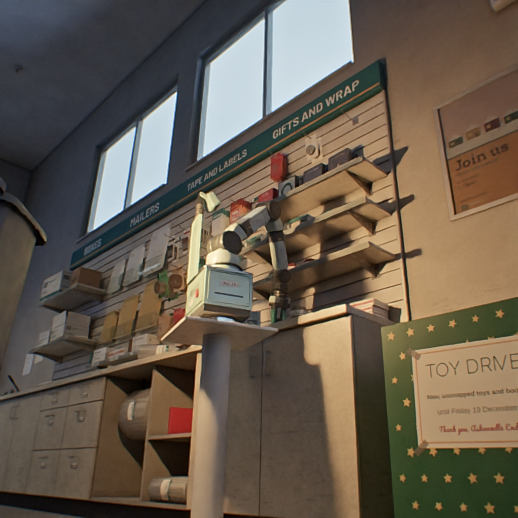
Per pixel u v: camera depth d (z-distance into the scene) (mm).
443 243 2242
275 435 2026
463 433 1360
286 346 2130
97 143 6011
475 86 2351
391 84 2770
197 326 1915
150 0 4969
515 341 1333
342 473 1751
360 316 1983
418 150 2499
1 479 3935
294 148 3193
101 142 5968
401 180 2520
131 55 5633
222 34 4479
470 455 1329
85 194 5776
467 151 2292
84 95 6241
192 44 4877
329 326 1993
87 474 2999
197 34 4864
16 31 5335
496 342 1369
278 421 2037
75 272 4594
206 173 3832
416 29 2756
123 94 5872
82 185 5945
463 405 1383
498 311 1391
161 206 4204
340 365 1898
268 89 3812
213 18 4711
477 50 2418
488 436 1311
